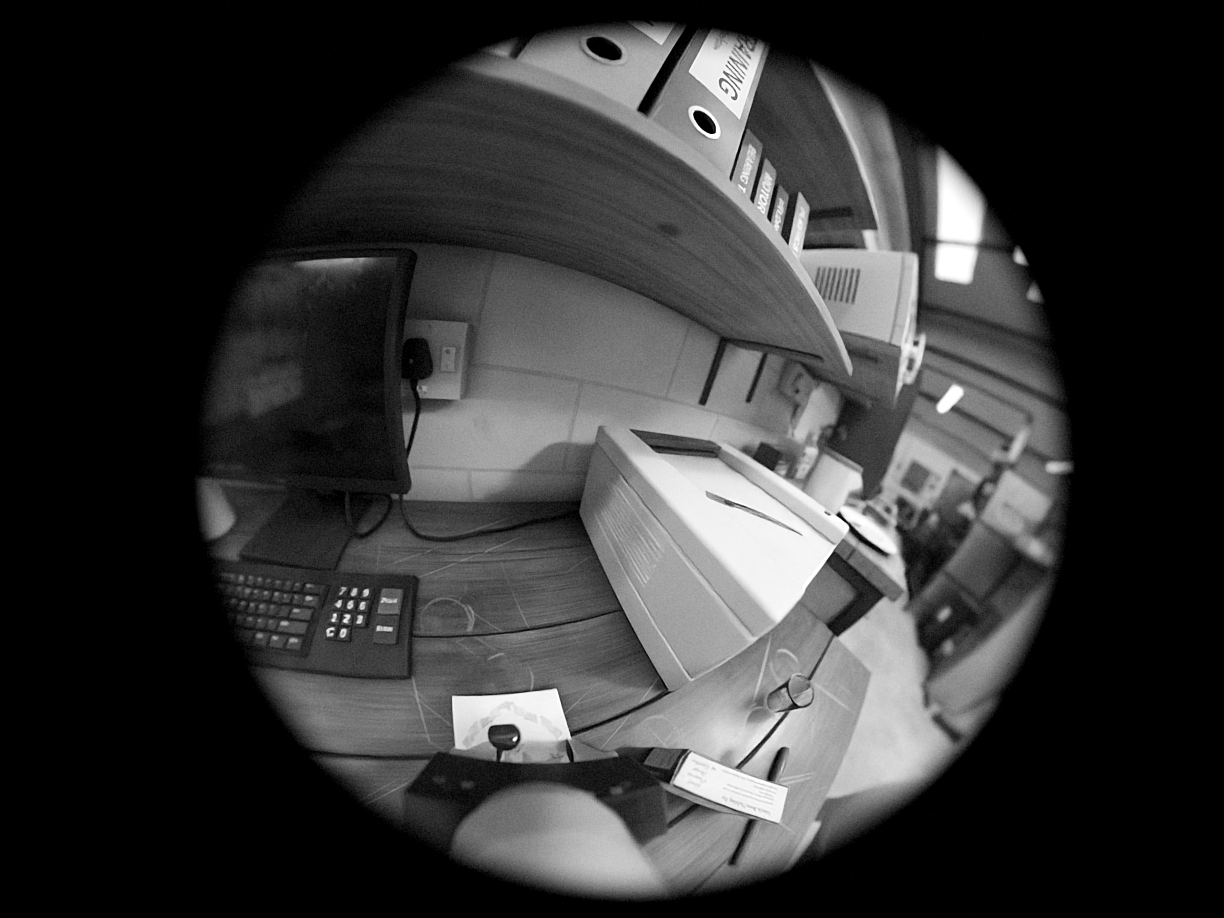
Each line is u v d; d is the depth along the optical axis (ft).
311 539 0.404
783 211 0.574
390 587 0.538
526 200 0.363
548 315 1.037
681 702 0.584
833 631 1.050
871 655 2.406
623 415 1.567
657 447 1.420
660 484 0.808
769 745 0.382
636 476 0.889
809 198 0.625
